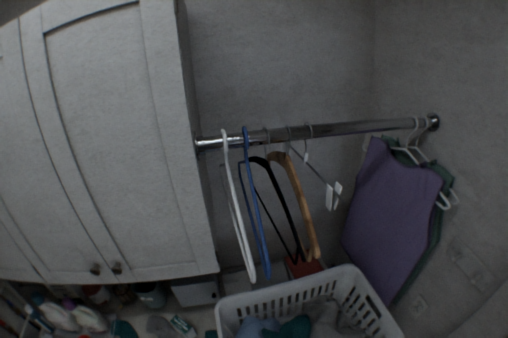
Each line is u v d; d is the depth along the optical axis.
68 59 0.271
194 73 0.667
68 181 0.364
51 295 0.885
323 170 0.965
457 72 0.414
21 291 0.695
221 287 1.044
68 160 0.345
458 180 0.480
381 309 0.620
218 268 0.569
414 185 0.543
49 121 0.301
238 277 1.093
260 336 0.672
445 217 0.536
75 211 0.401
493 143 0.345
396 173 0.615
